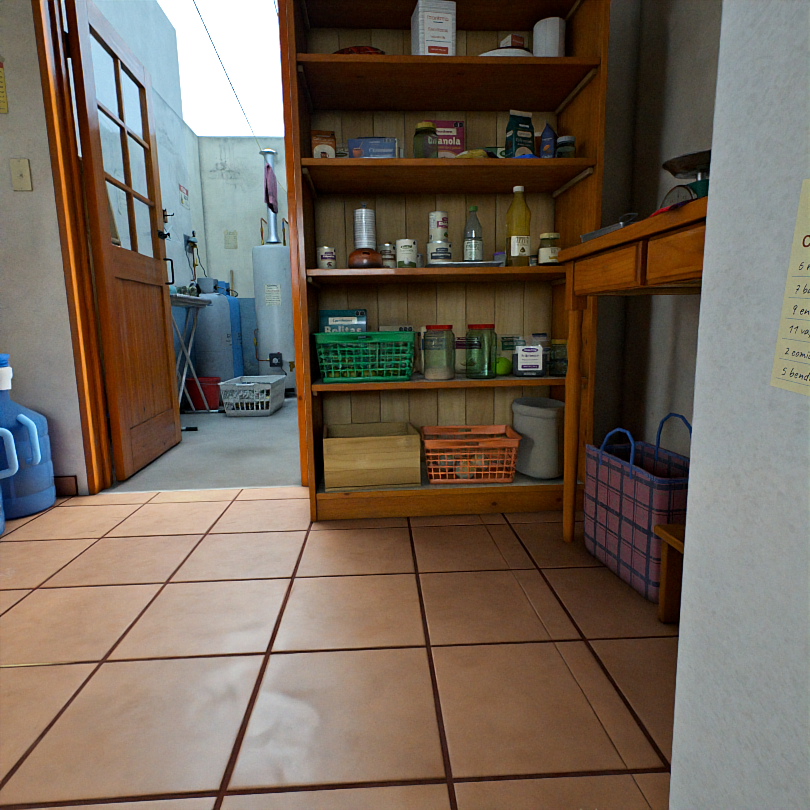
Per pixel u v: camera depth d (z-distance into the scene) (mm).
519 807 768
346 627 1223
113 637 1204
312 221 2027
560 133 2076
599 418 2330
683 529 1190
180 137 4605
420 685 1025
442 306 2183
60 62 2053
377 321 2175
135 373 2581
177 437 3134
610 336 2278
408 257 1827
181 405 4423
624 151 2167
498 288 2187
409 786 805
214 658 1121
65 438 2193
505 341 2066
